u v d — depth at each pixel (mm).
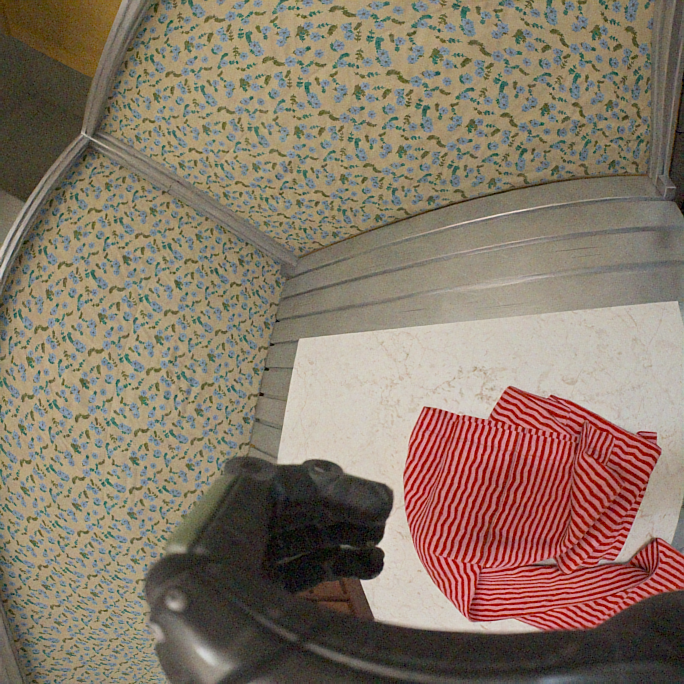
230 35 142
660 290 152
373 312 418
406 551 252
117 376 314
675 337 129
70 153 188
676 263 134
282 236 552
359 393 381
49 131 374
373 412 356
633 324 175
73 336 256
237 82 215
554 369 229
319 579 70
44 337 211
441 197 382
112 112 198
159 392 371
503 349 274
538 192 292
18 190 348
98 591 145
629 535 98
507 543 171
